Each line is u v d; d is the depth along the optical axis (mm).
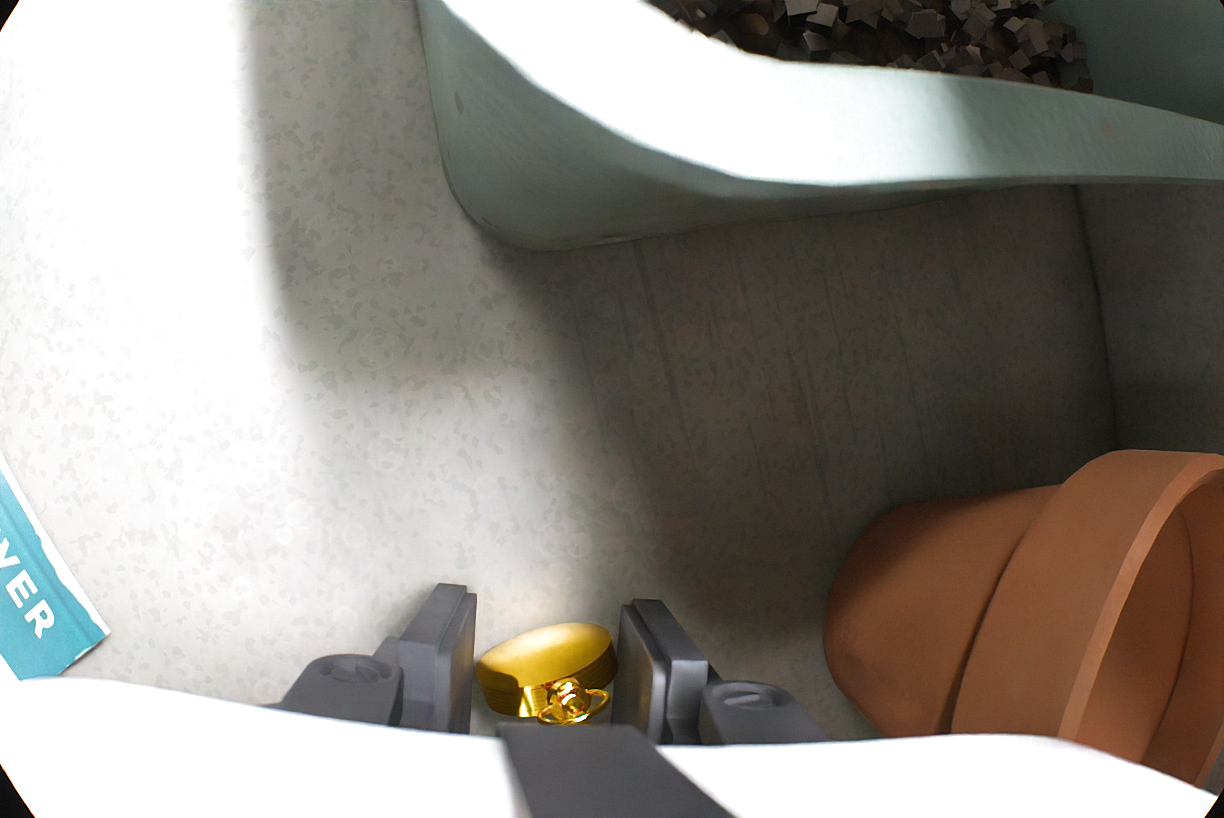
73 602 98
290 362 117
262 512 114
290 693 63
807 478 152
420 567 124
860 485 158
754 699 81
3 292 96
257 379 114
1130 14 97
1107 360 196
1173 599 118
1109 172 54
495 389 129
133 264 106
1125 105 56
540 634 123
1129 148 56
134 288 106
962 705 91
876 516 159
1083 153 52
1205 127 65
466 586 118
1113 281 185
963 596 108
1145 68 99
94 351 103
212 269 111
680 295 142
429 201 125
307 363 118
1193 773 98
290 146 116
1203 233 149
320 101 118
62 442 101
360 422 121
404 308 124
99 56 101
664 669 86
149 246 107
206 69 109
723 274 146
